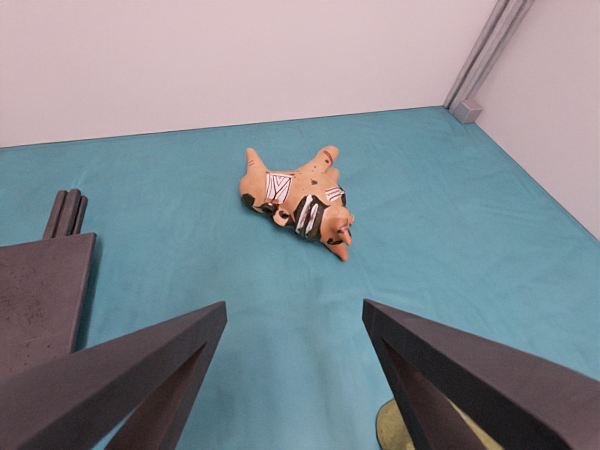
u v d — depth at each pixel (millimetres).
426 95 451
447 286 272
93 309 235
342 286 264
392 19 339
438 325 73
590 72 300
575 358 239
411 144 406
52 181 316
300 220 258
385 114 449
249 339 230
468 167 384
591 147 311
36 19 256
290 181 264
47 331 199
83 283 222
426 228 314
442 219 323
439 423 68
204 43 307
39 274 223
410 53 383
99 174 327
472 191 355
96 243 273
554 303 269
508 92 390
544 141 357
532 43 350
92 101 326
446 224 319
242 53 326
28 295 213
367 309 102
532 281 282
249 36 313
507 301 267
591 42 295
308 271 271
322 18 318
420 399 73
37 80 295
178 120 374
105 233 280
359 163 372
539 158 366
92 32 274
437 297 264
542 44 339
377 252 290
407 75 410
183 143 371
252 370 216
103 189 314
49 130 340
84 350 58
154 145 364
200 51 313
